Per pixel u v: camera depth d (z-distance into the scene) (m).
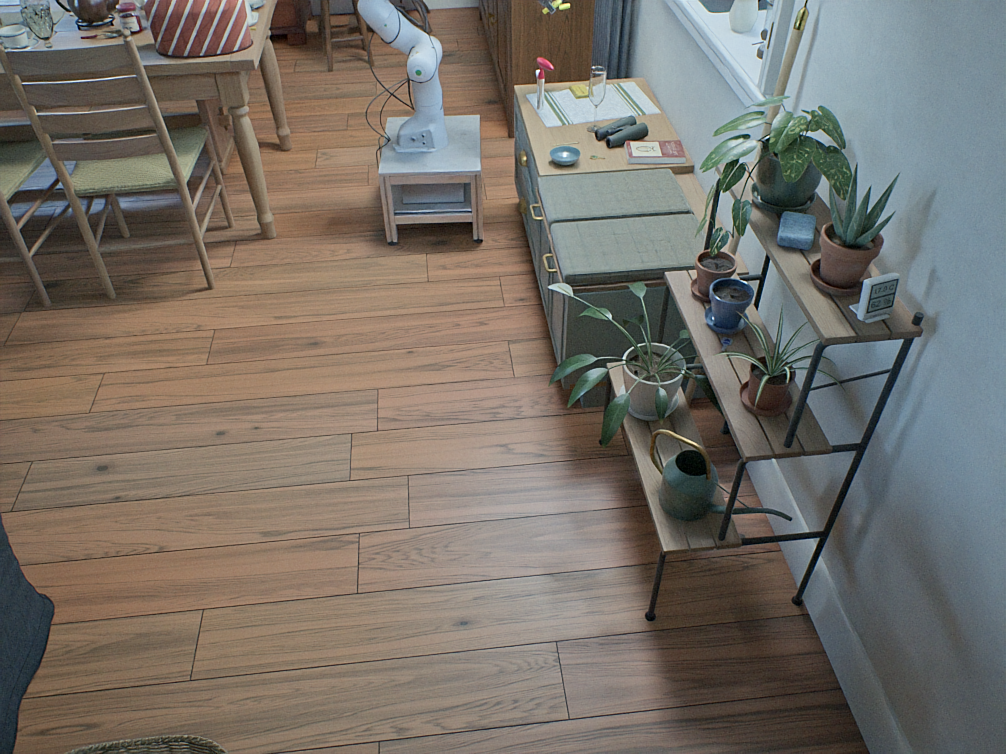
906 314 1.453
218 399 2.627
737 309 1.830
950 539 1.449
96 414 2.584
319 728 1.831
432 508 2.287
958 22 1.311
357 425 2.532
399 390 2.646
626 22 3.190
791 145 1.561
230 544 2.206
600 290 2.262
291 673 1.929
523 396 2.618
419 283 3.082
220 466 2.414
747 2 2.340
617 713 1.847
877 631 1.735
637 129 2.765
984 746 1.401
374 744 1.802
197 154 2.954
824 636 1.951
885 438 1.638
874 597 1.736
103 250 2.916
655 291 2.283
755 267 2.236
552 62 3.724
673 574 2.116
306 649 1.974
